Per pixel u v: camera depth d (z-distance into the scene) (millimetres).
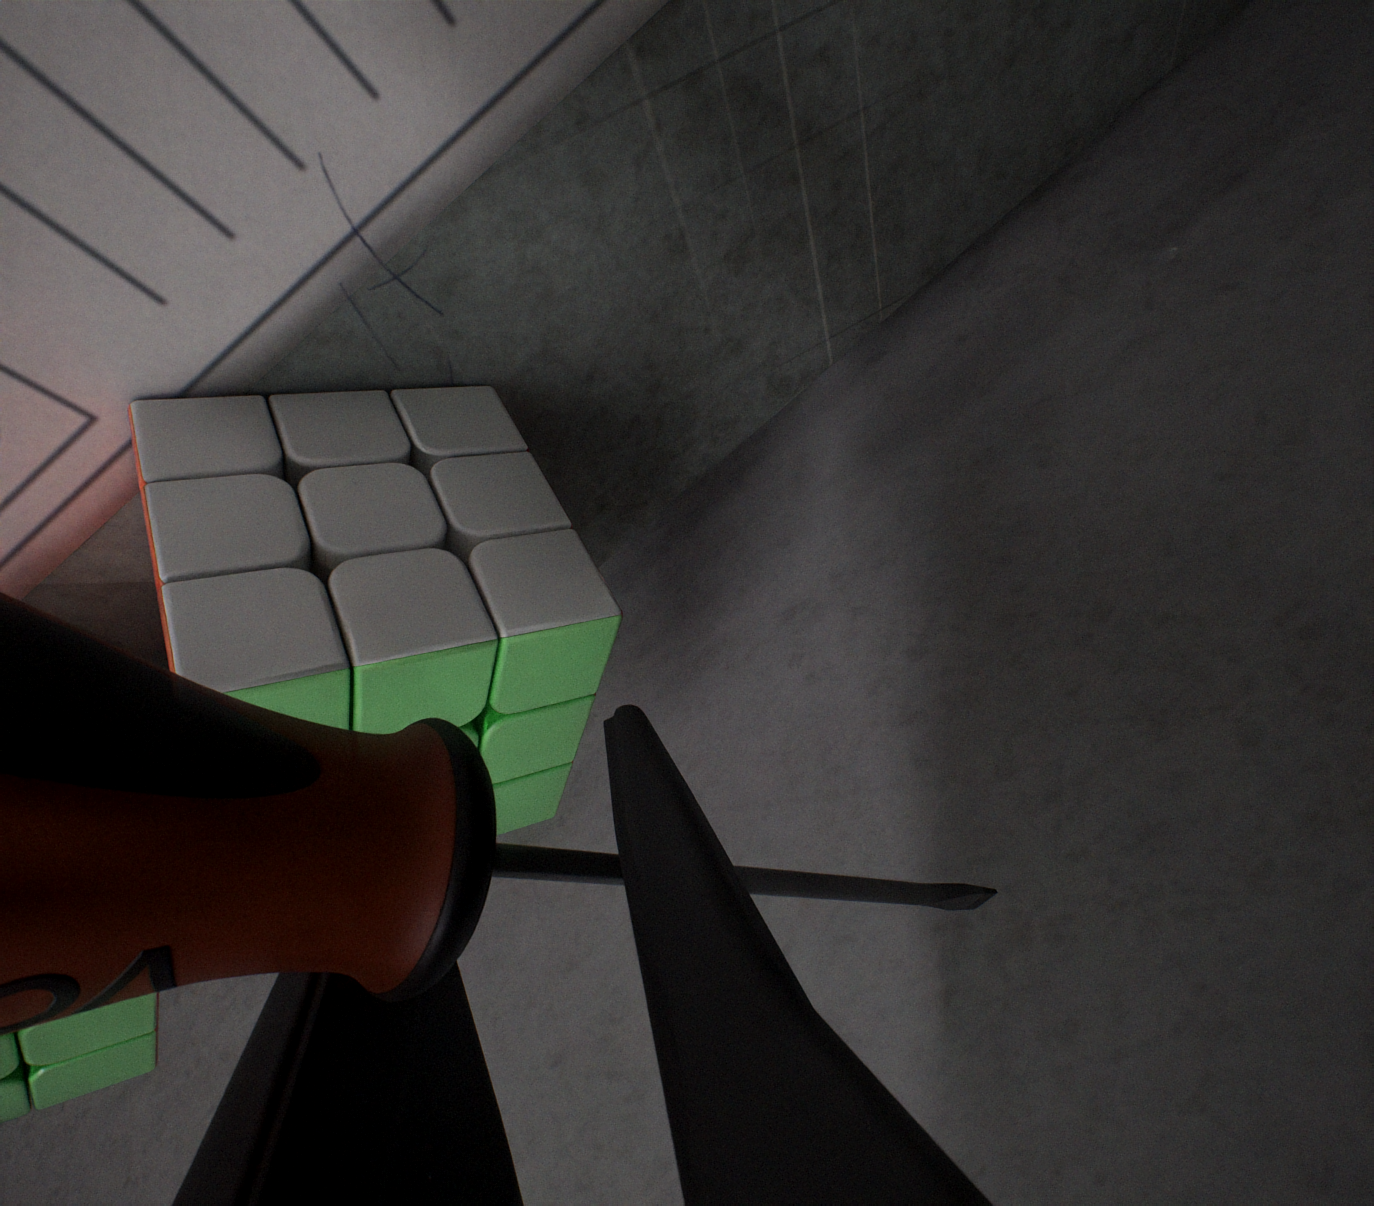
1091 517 167
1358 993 126
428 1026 67
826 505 198
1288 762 139
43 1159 254
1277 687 143
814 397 209
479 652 110
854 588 187
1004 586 171
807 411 209
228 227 114
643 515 195
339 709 105
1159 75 171
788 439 209
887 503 190
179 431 120
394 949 51
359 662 102
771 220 153
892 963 158
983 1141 142
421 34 108
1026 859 153
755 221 152
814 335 179
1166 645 153
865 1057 155
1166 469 164
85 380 119
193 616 100
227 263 117
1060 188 195
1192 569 156
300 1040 55
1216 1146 128
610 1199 169
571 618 116
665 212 142
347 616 106
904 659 176
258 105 105
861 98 144
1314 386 156
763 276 161
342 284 126
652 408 173
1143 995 138
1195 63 189
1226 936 135
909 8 136
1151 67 168
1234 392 162
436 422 137
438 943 51
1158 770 148
